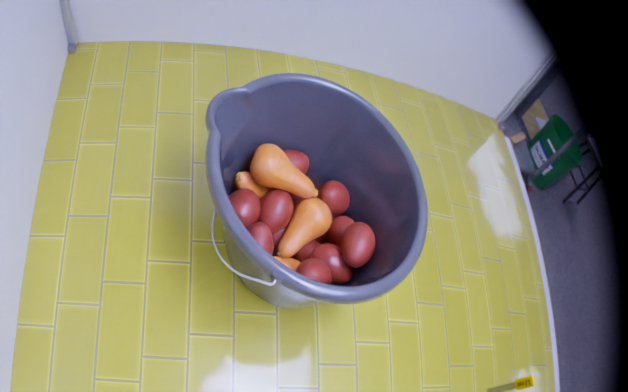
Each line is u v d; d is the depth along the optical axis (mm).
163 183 786
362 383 695
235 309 728
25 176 710
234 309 728
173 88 845
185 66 862
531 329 714
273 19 783
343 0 687
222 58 870
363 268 637
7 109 586
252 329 719
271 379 699
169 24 831
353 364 703
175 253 752
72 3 768
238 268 674
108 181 788
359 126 588
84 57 874
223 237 759
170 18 813
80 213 772
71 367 705
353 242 599
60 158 803
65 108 835
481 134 846
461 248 760
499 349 705
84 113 830
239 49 879
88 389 697
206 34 853
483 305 728
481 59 694
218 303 730
